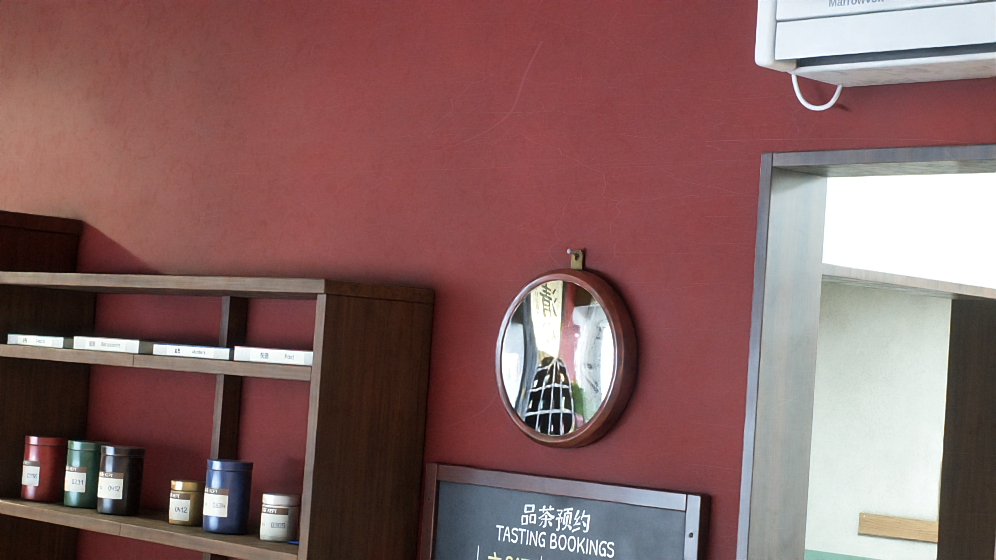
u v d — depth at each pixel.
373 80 3.289
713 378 2.724
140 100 3.770
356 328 3.026
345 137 3.328
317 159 3.376
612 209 2.884
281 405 3.390
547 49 3.006
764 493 2.677
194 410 3.566
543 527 2.909
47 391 3.747
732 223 2.723
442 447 3.097
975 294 3.660
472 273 3.082
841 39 2.386
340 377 3.005
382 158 3.256
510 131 3.048
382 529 3.068
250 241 3.490
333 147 3.348
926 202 3.551
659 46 2.845
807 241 2.736
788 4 2.450
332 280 2.993
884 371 8.879
